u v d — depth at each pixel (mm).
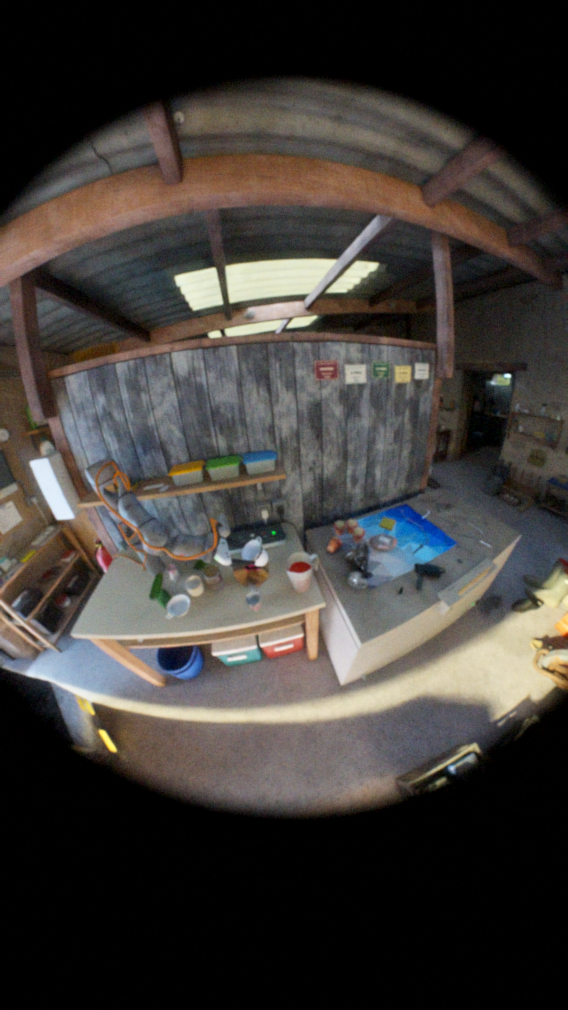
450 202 661
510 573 1222
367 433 1206
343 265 1405
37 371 586
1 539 765
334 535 1143
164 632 572
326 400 1072
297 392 1021
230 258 1249
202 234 902
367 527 1168
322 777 394
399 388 1168
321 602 710
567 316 1242
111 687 698
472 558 784
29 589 817
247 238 1072
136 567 874
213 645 905
